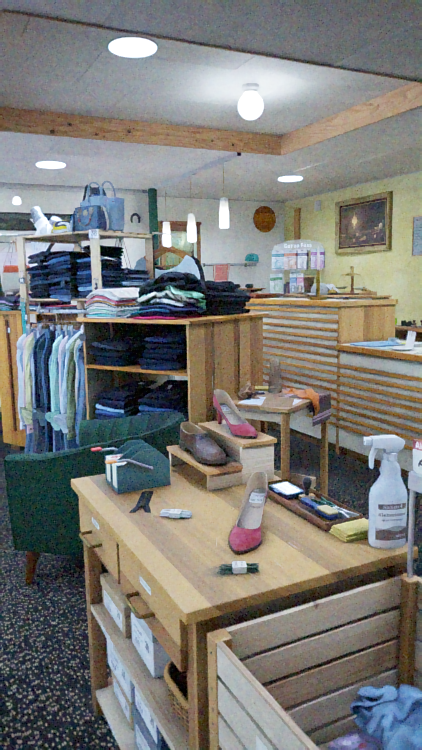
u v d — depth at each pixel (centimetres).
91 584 190.2
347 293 528.9
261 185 669.2
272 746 93.4
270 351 567.4
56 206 680.0
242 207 783.3
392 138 457.4
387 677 132.7
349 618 125.3
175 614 118.1
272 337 560.1
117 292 361.2
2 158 501.4
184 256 432.3
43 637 243.1
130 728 178.6
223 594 117.2
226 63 335.7
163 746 152.6
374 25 253.3
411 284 618.8
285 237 814.7
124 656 164.0
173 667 146.6
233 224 780.9
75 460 268.2
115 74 349.4
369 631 128.3
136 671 157.5
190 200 750.2
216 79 361.8
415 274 612.8
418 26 254.8
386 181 637.7
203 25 249.8
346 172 597.6
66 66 335.5
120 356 357.5
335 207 708.7
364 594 126.2
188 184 652.5
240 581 122.1
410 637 131.0
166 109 421.9
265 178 623.9
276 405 323.3
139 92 383.2
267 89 382.7
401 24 252.9
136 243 727.0
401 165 567.1
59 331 401.6
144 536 144.8
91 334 374.7
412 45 275.5
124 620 171.4
